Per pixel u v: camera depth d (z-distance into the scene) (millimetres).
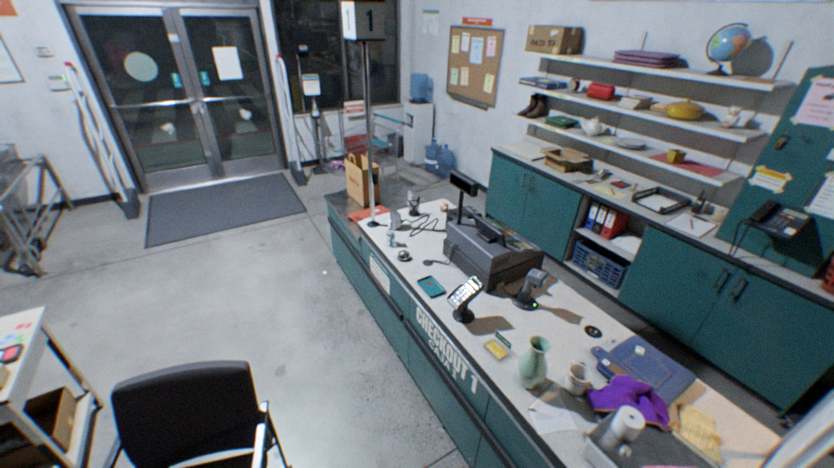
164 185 4784
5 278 3230
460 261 2000
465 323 1684
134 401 1373
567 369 1481
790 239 2063
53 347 1919
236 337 2714
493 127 4478
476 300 1822
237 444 1570
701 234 2409
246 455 1599
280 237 3895
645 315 2840
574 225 3240
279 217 4257
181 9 4049
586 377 1385
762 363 2240
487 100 4427
